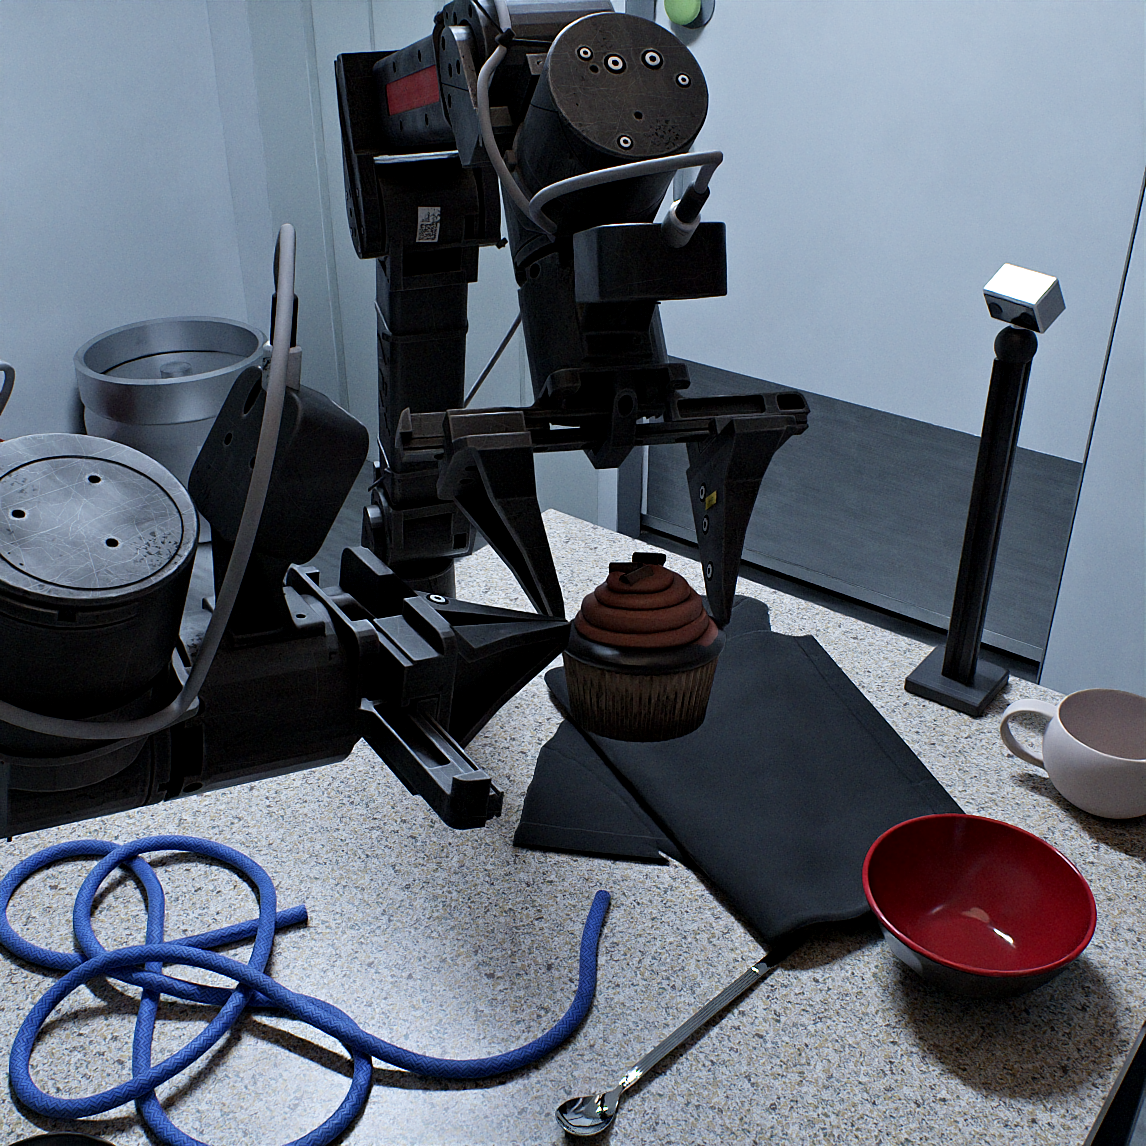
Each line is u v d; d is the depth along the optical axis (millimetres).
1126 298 1925
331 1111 677
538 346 524
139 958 732
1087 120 1949
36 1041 716
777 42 2196
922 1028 723
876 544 2474
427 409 892
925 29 2039
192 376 2605
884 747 933
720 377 2539
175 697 386
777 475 2549
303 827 866
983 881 787
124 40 2727
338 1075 696
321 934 784
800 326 2387
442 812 381
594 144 466
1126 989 747
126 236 2871
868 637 1066
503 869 832
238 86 2896
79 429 2924
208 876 826
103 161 2772
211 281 3091
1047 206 2034
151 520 340
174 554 334
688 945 776
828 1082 693
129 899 809
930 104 2081
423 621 419
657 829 858
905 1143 661
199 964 728
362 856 842
